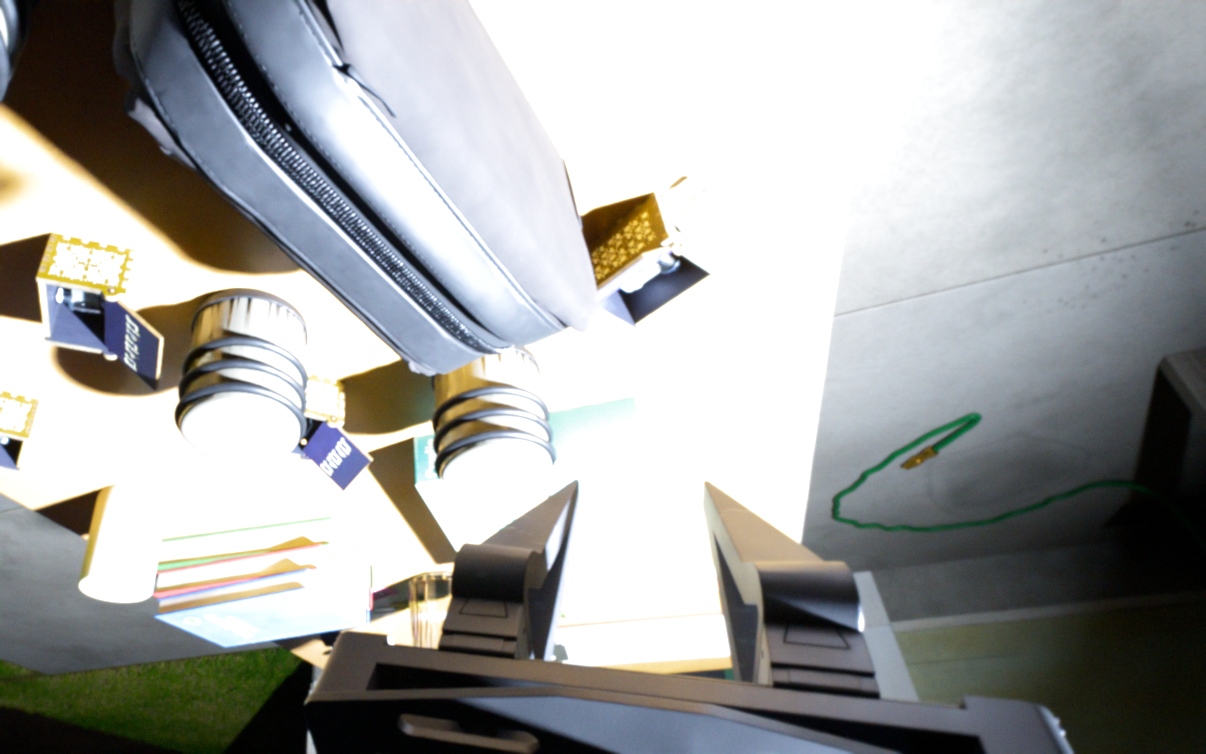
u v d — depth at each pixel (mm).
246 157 257
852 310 1602
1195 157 1267
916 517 2455
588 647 1188
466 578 194
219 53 238
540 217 307
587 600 1014
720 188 426
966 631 2648
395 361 567
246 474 722
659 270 453
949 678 2605
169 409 627
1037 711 139
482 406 511
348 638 192
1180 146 1249
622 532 707
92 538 719
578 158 410
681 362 564
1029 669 2527
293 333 502
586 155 408
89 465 710
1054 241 1430
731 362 563
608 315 461
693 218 444
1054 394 1857
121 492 736
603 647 1187
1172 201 1347
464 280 298
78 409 628
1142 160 1274
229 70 240
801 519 802
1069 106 1189
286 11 219
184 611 815
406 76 235
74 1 341
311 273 315
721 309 513
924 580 2771
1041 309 1593
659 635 1131
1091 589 2556
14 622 3525
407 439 663
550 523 221
